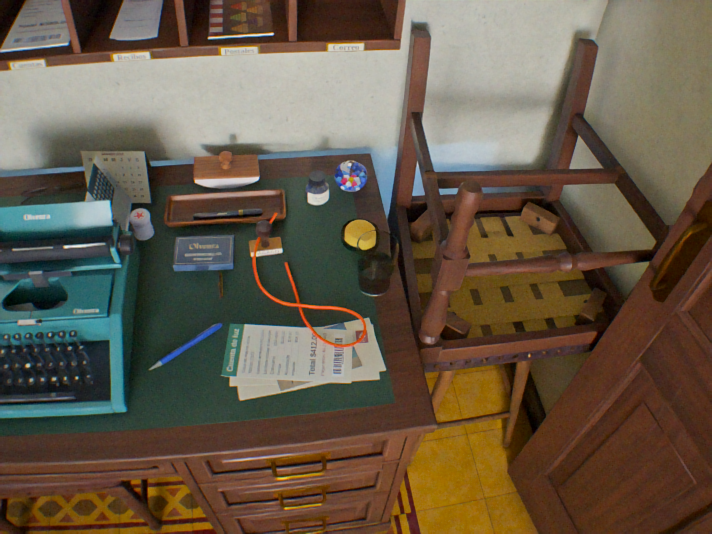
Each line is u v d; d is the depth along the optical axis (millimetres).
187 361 936
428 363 1055
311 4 899
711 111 930
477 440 1665
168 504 1427
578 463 1240
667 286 889
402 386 954
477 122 1380
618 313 1021
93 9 808
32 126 1126
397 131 1350
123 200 1121
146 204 1162
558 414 1278
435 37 1189
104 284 914
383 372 968
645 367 973
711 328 824
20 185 1155
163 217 1144
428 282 1206
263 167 1275
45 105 1099
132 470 900
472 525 1488
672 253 811
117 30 792
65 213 928
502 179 1068
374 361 976
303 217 1187
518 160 1500
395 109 1303
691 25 956
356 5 911
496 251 1297
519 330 1152
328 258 1122
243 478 999
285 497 1142
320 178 1180
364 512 1329
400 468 1107
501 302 1195
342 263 1118
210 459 848
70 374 871
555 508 1363
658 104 1071
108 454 807
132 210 1146
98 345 915
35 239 928
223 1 879
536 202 1394
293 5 777
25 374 856
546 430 1343
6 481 866
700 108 956
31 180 1168
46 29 785
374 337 1009
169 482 1469
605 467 1136
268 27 836
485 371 1830
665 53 1035
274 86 1195
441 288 909
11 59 731
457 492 1550
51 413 815
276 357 958
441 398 1381
